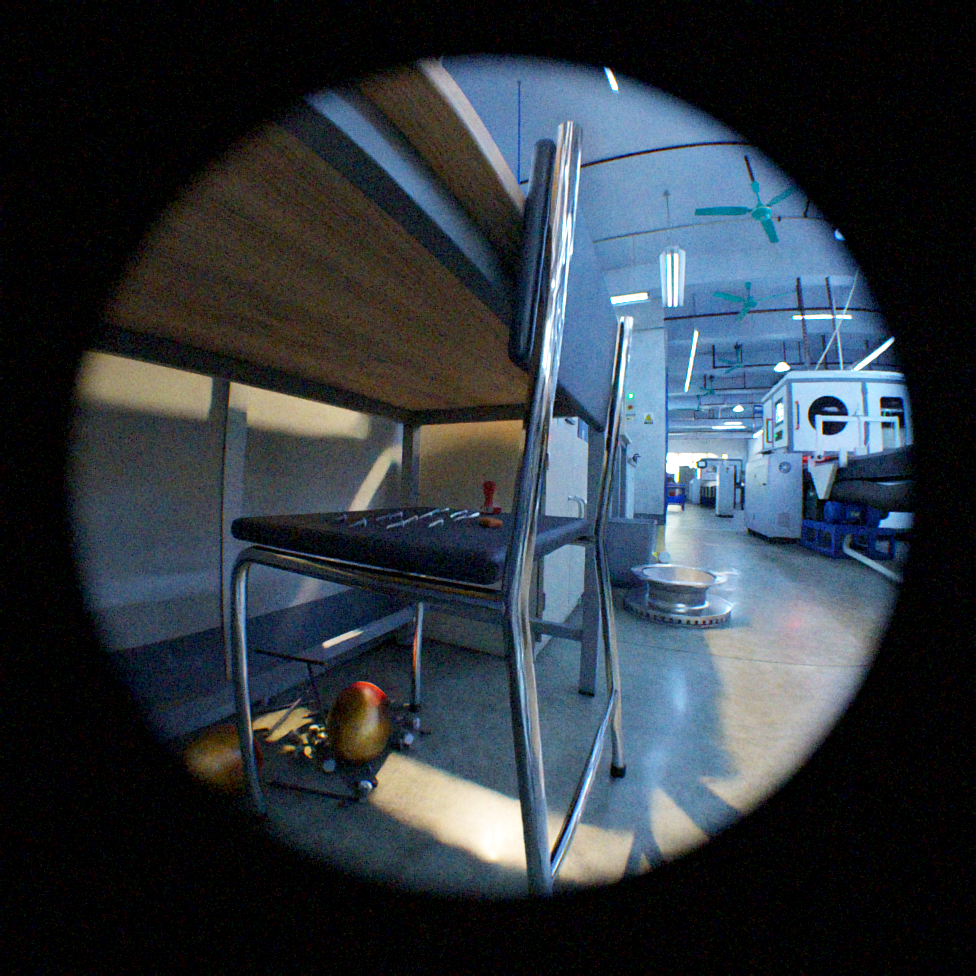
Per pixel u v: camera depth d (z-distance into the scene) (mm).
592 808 515
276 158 212
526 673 262
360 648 1040
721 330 6311
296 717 716
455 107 185
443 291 409
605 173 3400
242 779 449
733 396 11486
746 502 4452
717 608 1378
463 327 506
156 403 581
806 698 768
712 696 832
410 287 401
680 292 4143
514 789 560
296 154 212
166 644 589
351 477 1011
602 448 867
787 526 3379
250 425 748
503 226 295
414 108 183
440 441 1185
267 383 698
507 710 797
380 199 215
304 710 744
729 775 556
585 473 1517
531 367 267
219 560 691
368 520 479
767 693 820
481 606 276
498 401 952
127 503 542
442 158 224
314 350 604
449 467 1167
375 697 643
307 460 882
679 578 1599
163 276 344
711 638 1194
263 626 775
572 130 256
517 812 510
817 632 1177
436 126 198
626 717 766
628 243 4534
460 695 853
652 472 5257
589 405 485
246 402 734
